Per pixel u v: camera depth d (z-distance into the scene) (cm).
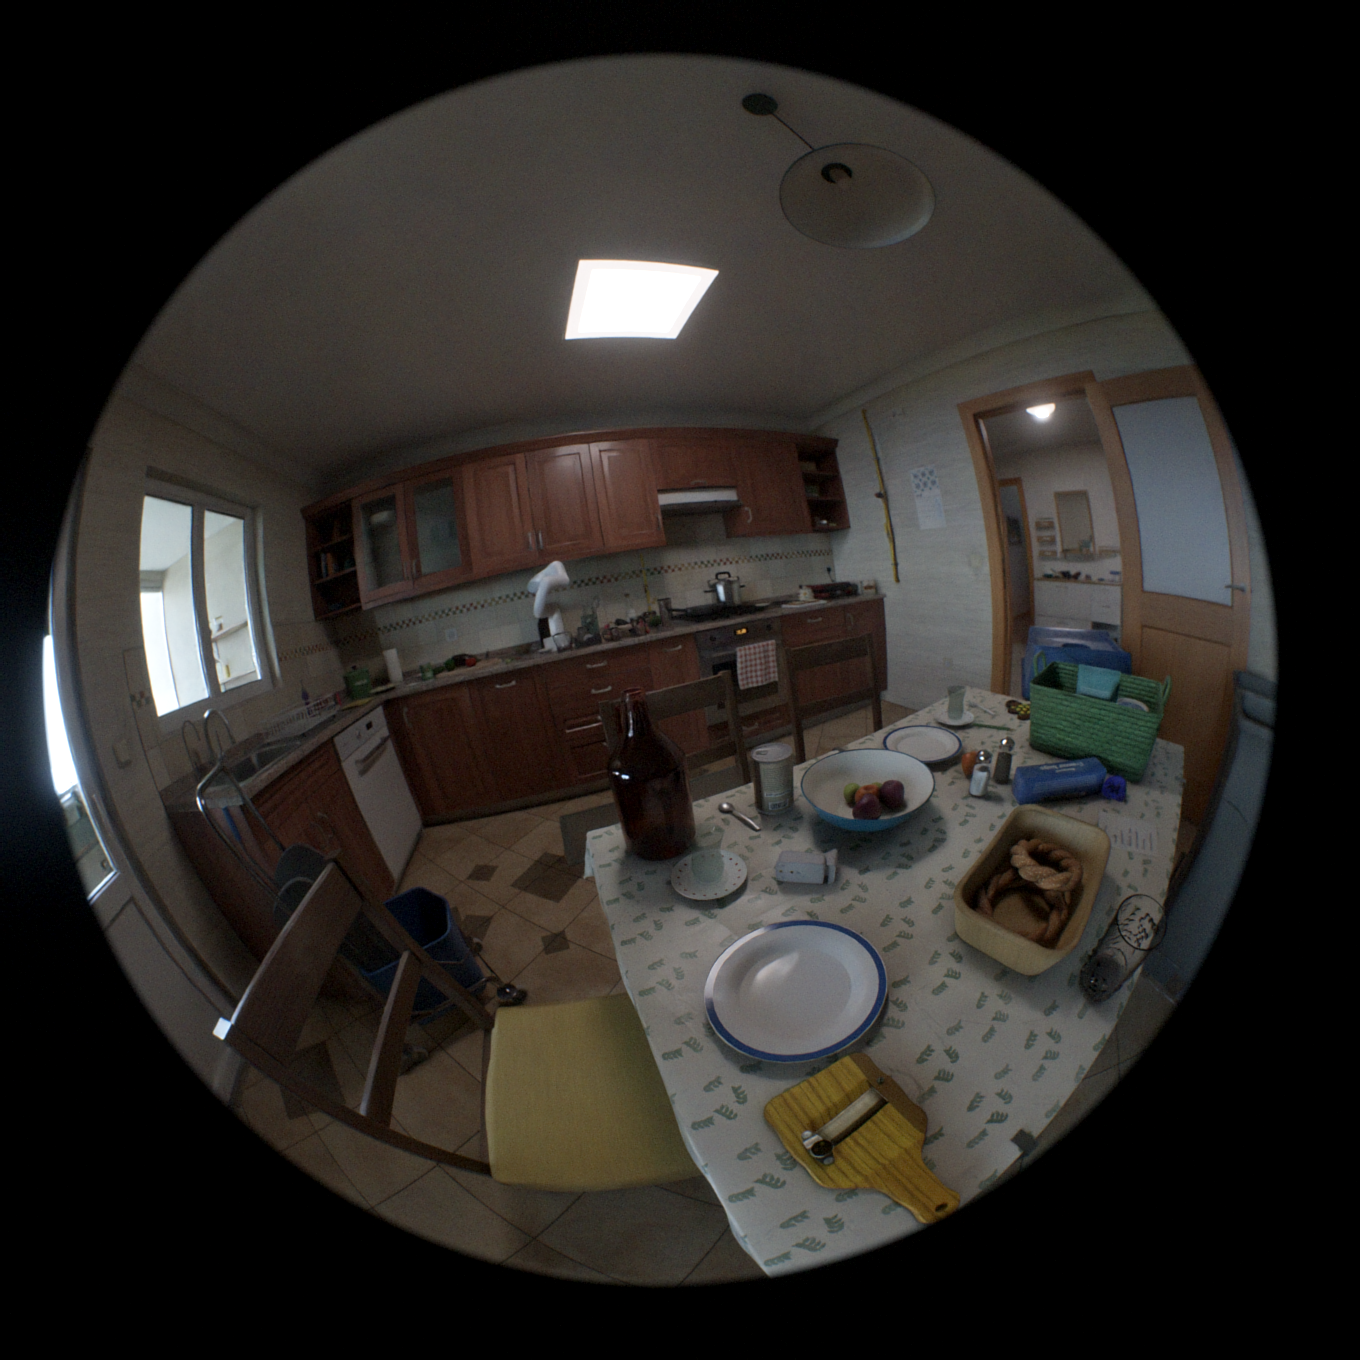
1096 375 51.9
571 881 154.1
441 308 88.6
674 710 106.4
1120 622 182.2
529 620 257.7
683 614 271.4
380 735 168.9
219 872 52.1
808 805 65.0
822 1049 20.5
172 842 40.0
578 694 218.3
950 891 35.1
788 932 36.8
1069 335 52.3
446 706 197.1
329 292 47.2
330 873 35.1
